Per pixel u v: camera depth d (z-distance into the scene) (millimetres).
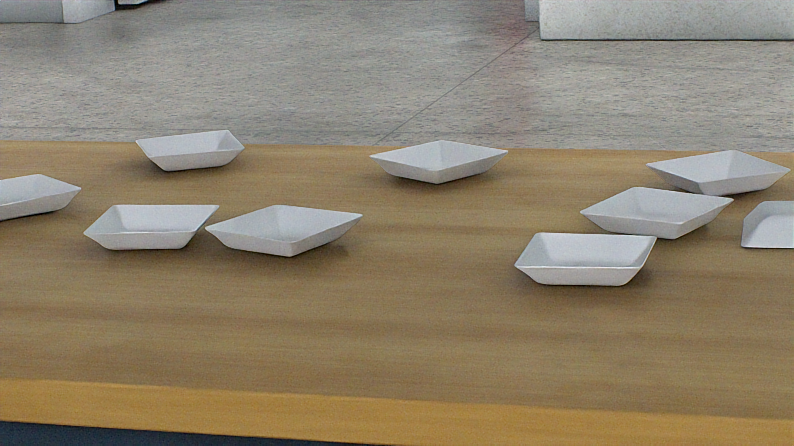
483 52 3107
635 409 828
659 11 3123
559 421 835
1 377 910
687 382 858
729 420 814
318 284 1037
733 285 999
